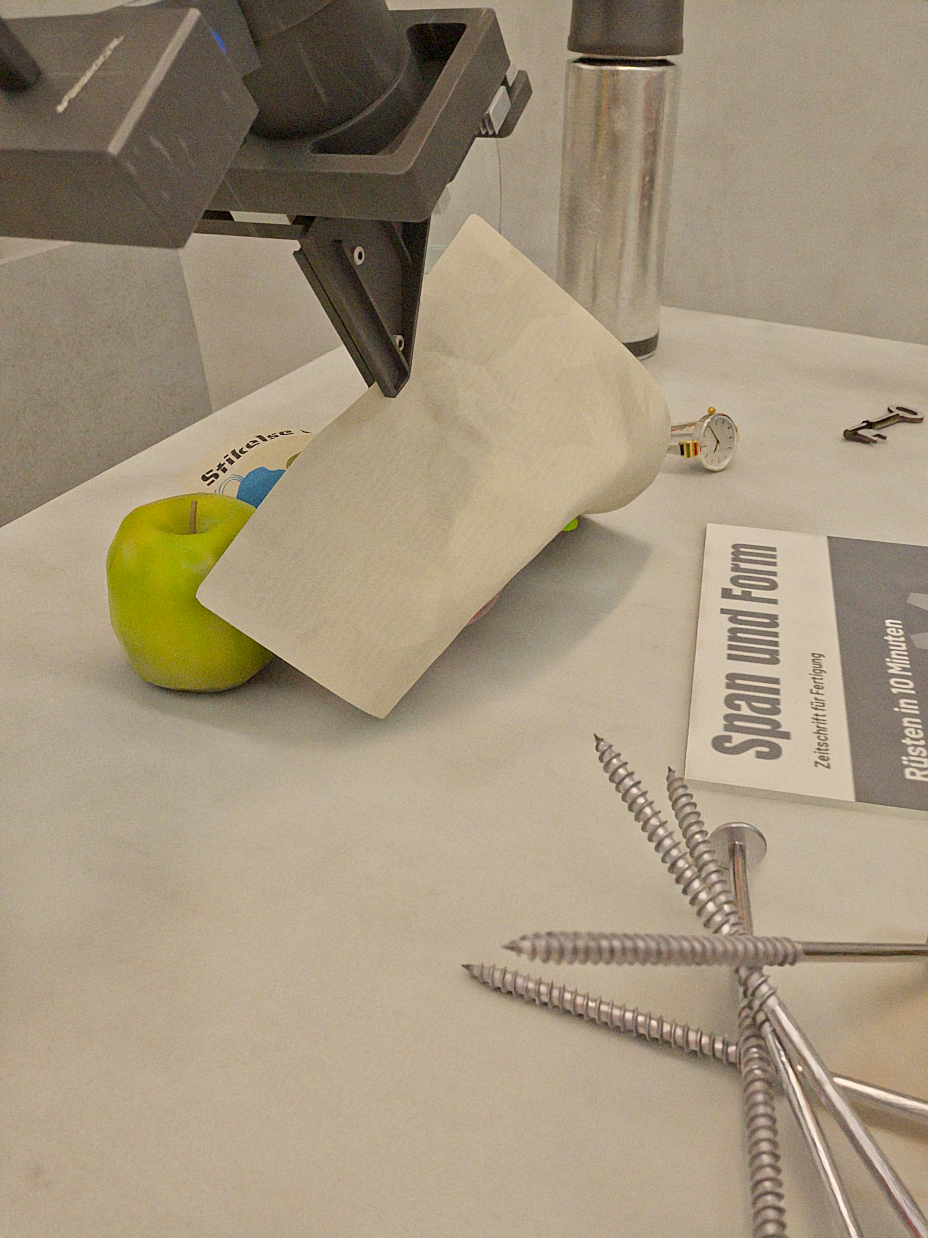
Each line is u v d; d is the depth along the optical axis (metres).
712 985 0.334
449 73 0.333
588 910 0.360
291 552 0.420
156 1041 0.315
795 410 0.733
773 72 1.192
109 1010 0.324
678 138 1.267
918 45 1.120
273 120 0.335
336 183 0.331
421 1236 0.268
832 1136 0.292
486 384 0.445
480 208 1.412
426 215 0.332
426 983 0.334
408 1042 0.316
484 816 0.398
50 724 0.440
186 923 0.353
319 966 0.339
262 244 1.580
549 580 0.540
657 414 0.508
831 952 0.302
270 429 0.537
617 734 0.438
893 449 0.681
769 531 0.577
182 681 0.445
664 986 0.334
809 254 1.263
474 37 0.338
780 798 0.405
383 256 0.399
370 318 0.401
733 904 0.323
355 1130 0.293
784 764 0.417
